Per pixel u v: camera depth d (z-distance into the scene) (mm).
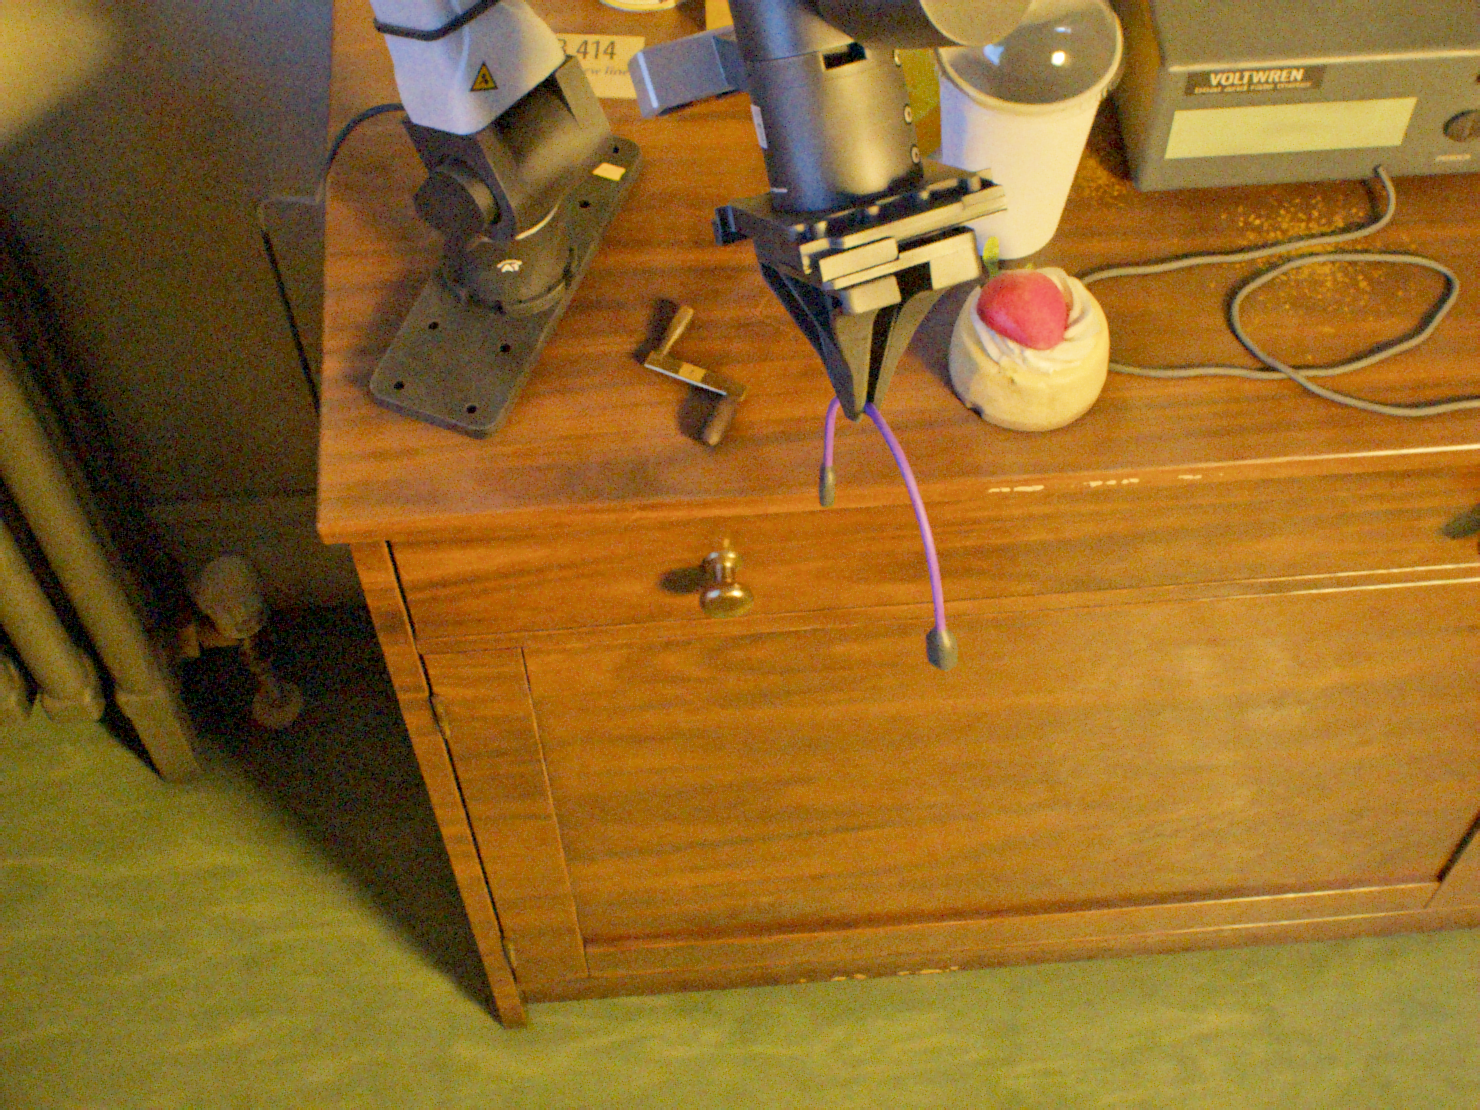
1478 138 1145
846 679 1297
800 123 785
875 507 1120
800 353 1123
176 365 1675
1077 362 1070
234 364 1680
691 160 1189
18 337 1429
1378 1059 1749
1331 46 1088
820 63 775
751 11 777
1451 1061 1747
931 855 1539
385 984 1788
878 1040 1761
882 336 849
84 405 1581
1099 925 1666
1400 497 1152
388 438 1099
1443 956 1792
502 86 994
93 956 1801
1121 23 1161
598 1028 1768
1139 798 1482
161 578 1790
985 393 1085
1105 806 1489
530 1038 1764
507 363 1108
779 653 1247
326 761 1890
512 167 1007
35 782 1881
